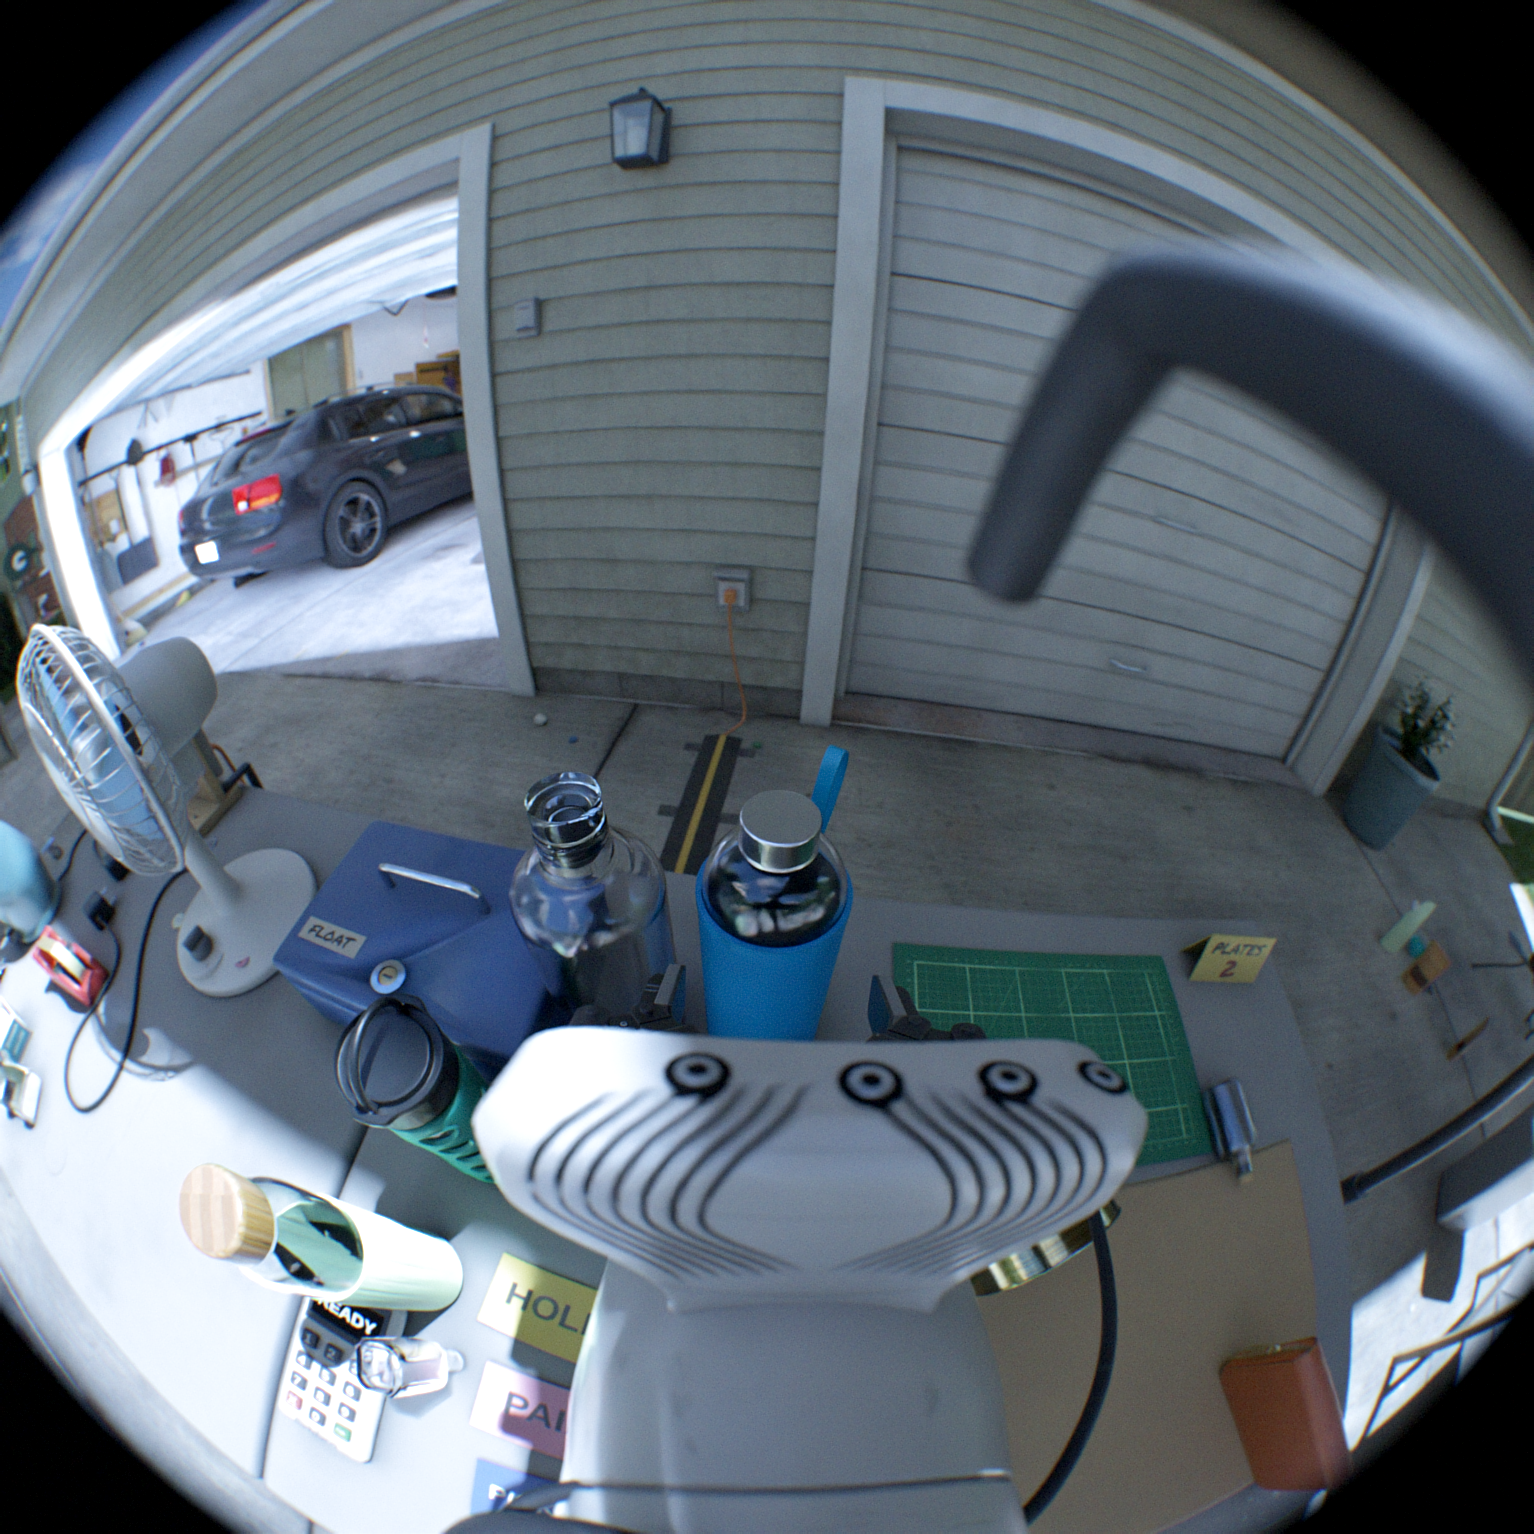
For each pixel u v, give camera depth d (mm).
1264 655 1793
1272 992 421
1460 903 1226
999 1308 242
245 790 613
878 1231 53
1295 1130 294
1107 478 1559
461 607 2968
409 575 3511
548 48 605
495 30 498
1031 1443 146
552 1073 59
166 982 361
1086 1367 188
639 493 1651
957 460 1641
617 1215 54
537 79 703
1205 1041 393
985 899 1461
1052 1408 166
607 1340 54
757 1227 53
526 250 1148
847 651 2106
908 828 1677
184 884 467
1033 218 1048
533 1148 52
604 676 2140
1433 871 1415
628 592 1892
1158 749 2086
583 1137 55
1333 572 1472
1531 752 1393
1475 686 1256
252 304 1591
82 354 934
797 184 989
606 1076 59
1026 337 1331
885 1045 69
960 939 506
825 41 612
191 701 334
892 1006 196
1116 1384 168
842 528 1619
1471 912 1165
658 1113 56
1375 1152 632
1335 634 1624
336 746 1889
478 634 2667
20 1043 190
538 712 2103
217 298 1117
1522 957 679
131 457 2472
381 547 4245
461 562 3674
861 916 527
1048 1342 213
